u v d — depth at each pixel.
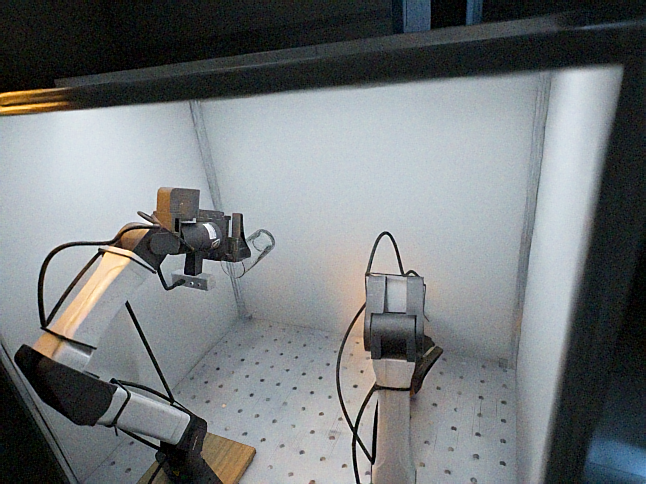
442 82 0.823
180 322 1.099
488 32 0.449
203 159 1.128
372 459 0.675
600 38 0.197
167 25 1.199
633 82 0.200
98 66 1.275
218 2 1.104
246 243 0.862
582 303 0.255
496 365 1.044
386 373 0.611
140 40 1.261
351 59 0.247
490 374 1.019
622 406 1.874
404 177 0.940
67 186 0.785
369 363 1.101
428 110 0.856
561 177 0.508
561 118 0.553
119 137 0.882
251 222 1.183
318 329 1.261
